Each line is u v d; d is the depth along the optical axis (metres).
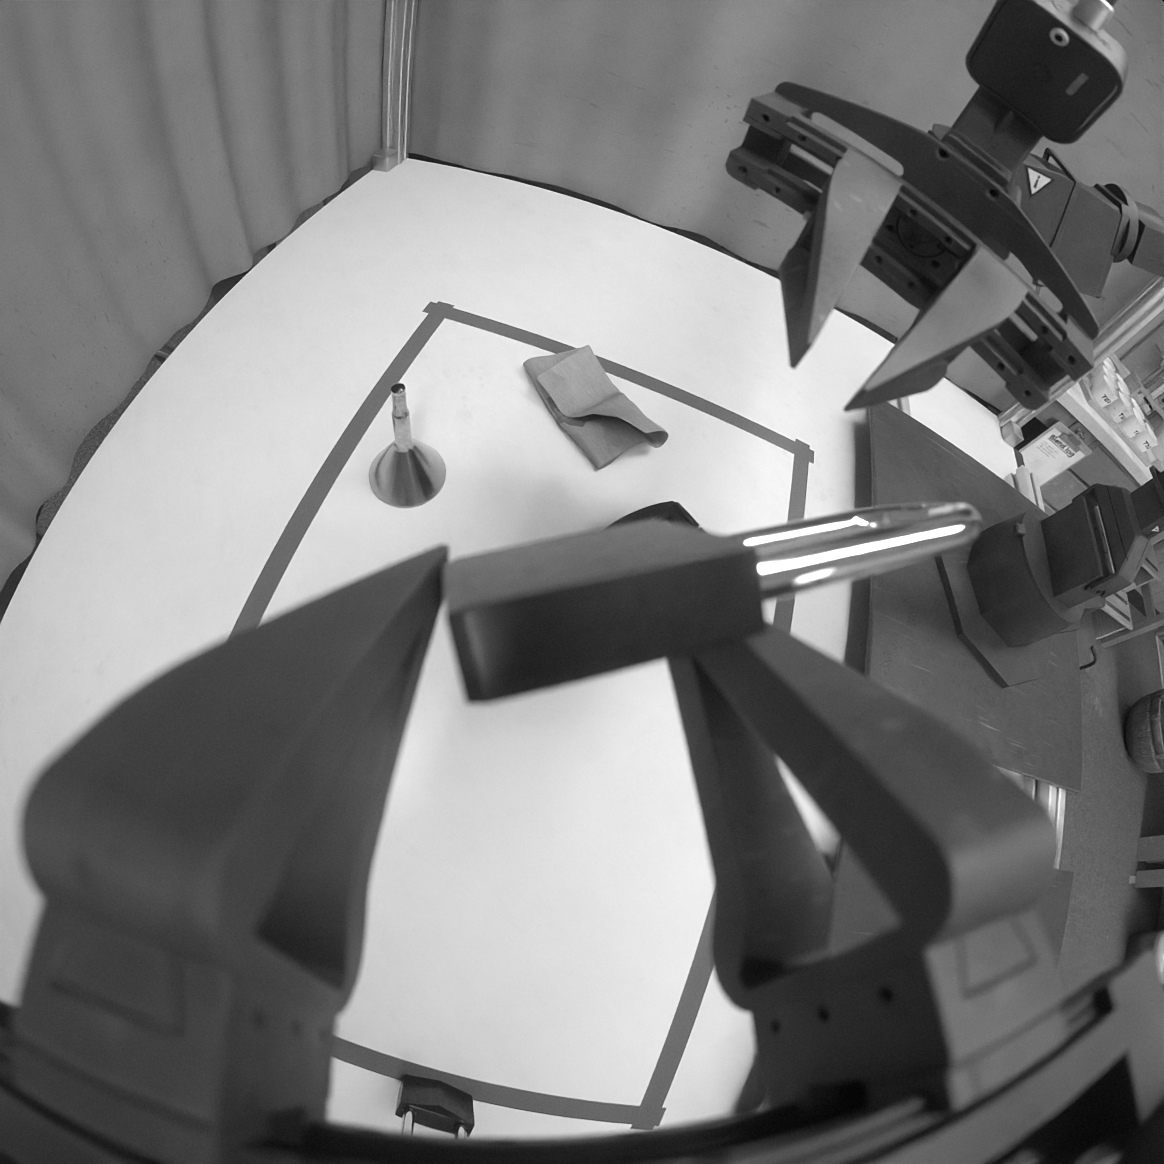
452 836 0.333
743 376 0.548
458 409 0.452
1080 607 0.386
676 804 0.373
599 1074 0.287
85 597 0.320
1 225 0.161
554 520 0.432
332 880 0.058
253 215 0.437
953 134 0.109
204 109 0.270
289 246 0.492
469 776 0.350
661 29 0.382
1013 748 0.405
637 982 0.319
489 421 0.454
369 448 0.420
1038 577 0.378
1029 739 0.414
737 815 0.074
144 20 0.148
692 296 0.584
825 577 0.077
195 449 0.385
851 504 0.517
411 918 0.307
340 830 0.062
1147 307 0.370
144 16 0.145
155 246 0.327
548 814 0.352
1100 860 1.436
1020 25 0.056
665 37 0.390
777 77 0.405
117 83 0.171
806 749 0.057
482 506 0.423
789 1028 0.050
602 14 0.381
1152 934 1.165
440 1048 0.275
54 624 0.305
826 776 0.053
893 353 0.108
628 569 0.066
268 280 0.467
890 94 0.368
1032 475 0.590
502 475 0.437
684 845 0.363
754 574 0.069
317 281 0.478
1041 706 0.434
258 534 0.374
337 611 0.062
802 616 0.453
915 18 0.265
